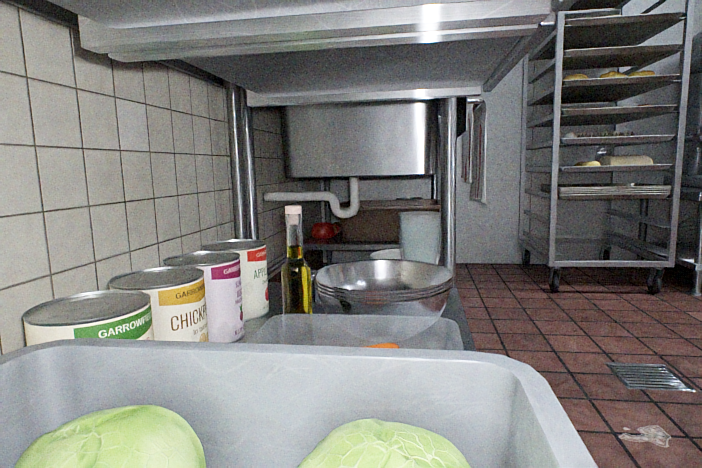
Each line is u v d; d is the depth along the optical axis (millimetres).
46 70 768
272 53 589
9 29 699
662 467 898
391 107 1458
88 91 865
